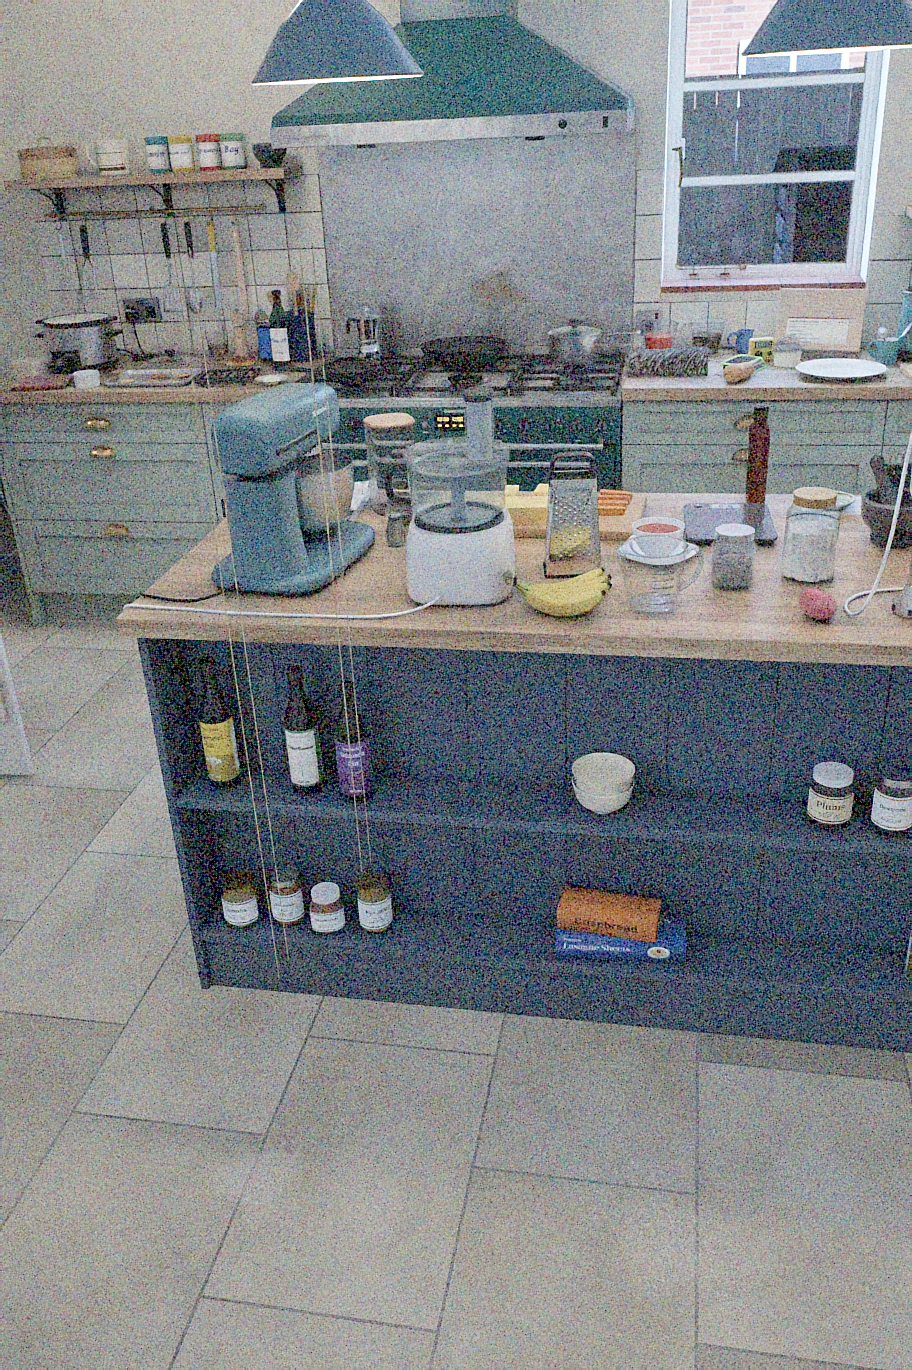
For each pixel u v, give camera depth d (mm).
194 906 2487
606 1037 2398
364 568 2332
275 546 2182
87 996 2587
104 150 4074
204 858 2530
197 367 4264
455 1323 1854
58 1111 2291
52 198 4328
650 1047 2367
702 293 4057
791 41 1795
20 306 4551
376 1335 1842
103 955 2712
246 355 4346
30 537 4312
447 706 2300
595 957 2369
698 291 4053
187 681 2390
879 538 2300
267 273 4302
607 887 2422
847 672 2111
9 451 4170
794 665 2124
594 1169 2106
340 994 2539
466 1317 1862
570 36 3784
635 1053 2354
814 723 2168
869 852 2117
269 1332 1855
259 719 2399
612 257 4057
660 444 3727
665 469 3760
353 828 2478
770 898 2358
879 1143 2127
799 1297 1865
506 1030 2430
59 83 4150
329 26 1926
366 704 2334
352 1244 1991
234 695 2384
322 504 2295
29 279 4495
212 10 3950
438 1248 1976
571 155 3937
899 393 3491
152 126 4156
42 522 4275
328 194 4142
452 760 2354
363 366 4027
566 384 3801
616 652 2002
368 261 4219
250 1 3916
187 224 4208
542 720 2274
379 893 2479
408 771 2386
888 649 1908
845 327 3872
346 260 4233
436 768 2370
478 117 3486
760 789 2251
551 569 2228
